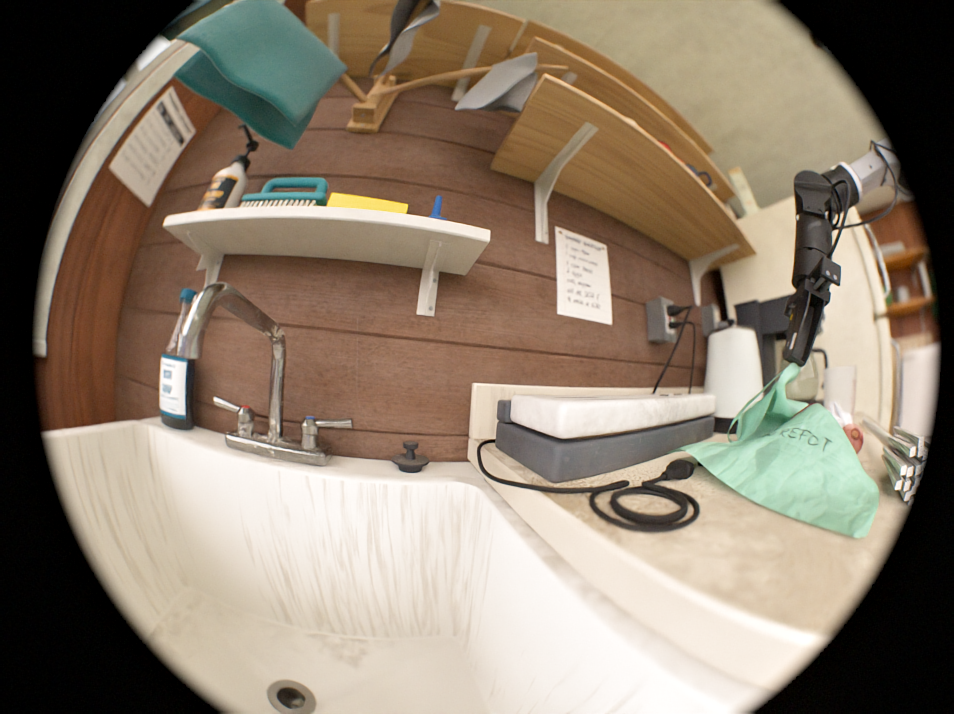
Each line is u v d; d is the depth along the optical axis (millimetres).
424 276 405
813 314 123
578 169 444
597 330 515
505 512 226
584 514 152
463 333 420
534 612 125
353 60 330
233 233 235
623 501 162
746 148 670
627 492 171
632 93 365
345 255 353
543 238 483
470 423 398
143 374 190
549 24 440
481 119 489
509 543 188
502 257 459
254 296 309
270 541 199
